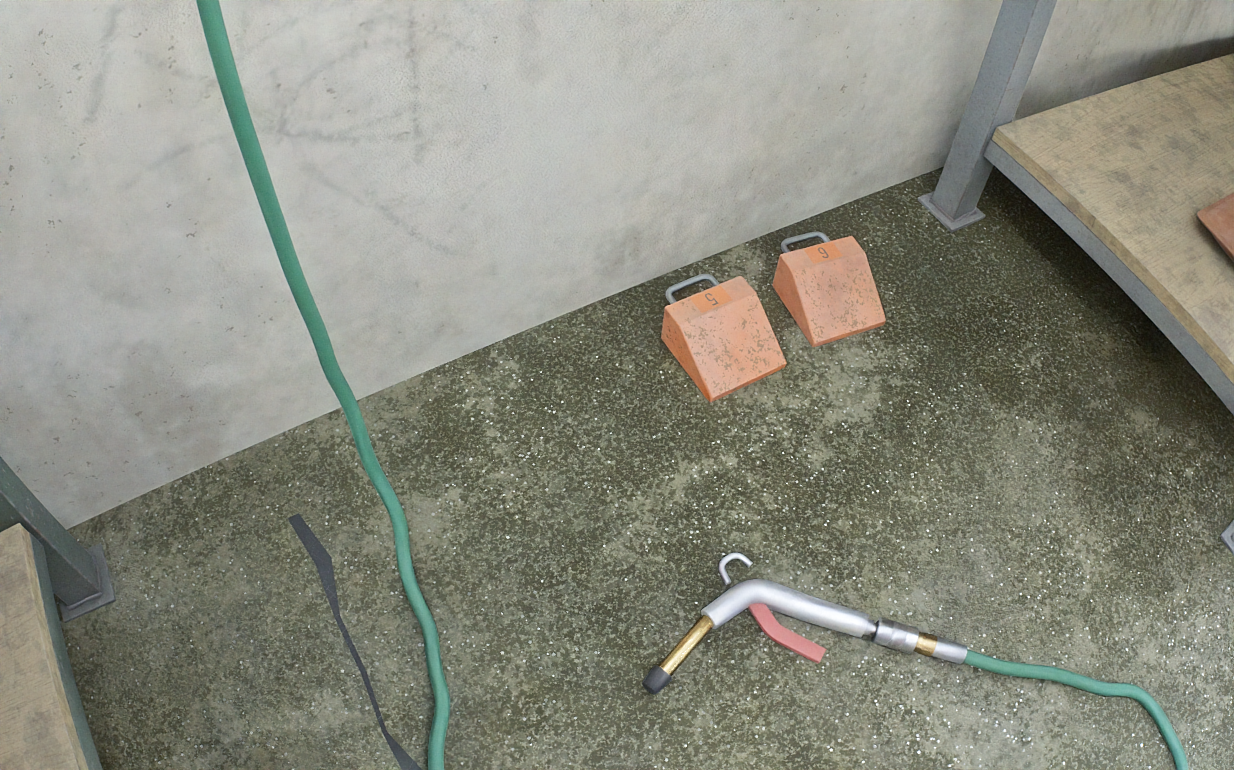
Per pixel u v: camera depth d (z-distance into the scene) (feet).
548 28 2.234
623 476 2.858
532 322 3.182
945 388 3.135
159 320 2.231
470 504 2.767
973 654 2.463
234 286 2.308
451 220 2.590
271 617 2.488
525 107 2.408
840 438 2.985
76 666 2.299
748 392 3.080
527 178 2.626
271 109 1.964
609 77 2.484
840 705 2.430
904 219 3.662
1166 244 2.903
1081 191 3.031
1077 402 3.130
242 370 2.562
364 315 2.689
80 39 1.509
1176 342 2.800
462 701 2.387
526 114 2.430
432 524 2.717
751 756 2.333
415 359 2.984
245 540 2.632
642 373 3.105
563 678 2.449
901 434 3.006
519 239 2.814
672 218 3.153
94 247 1.930
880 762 2.325
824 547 2.738
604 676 2.459
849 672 2.492
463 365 3.086
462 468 2.842
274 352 2.586
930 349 3.241
